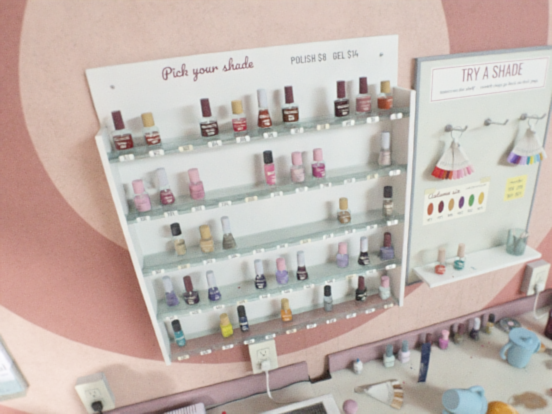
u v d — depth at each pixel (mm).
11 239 854
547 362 1204
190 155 865
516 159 1068
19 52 715
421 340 1313
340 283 1125
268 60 824
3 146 774
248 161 905
